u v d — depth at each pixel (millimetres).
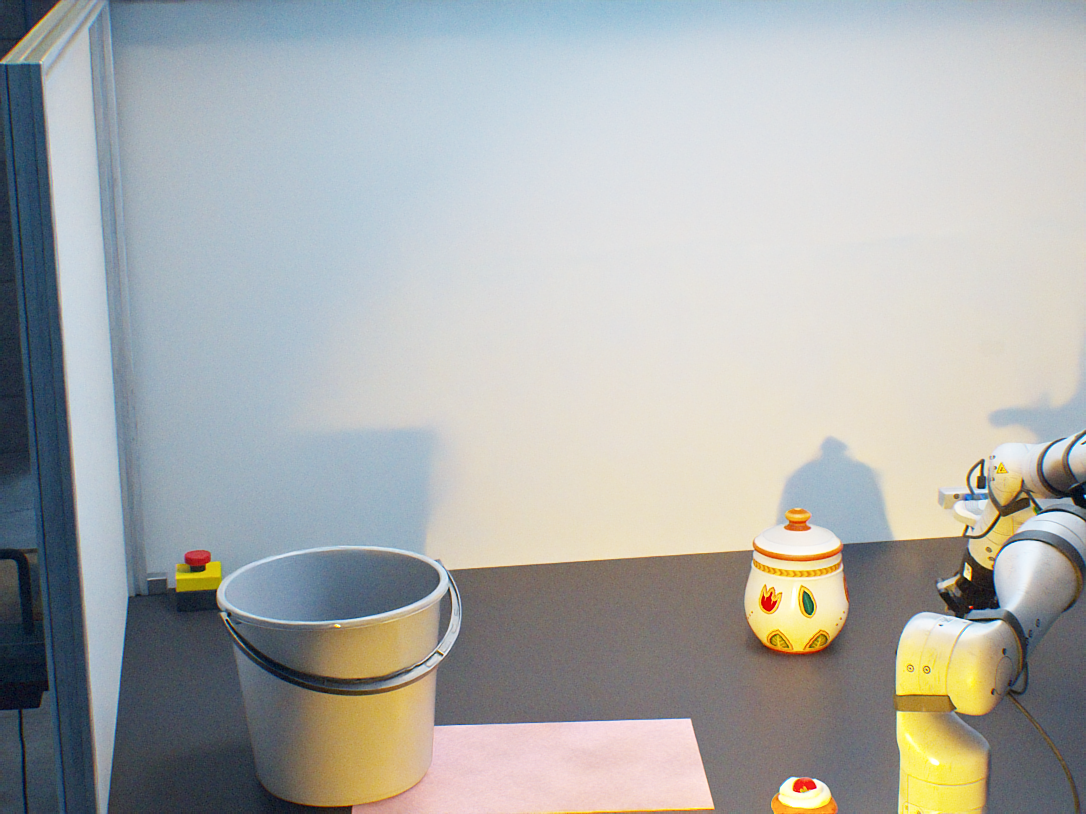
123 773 2586
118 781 2564
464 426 3253
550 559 3333
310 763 2462
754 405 3322
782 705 2766
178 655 2967
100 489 2681
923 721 2124
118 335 3106
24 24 6824
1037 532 2226
